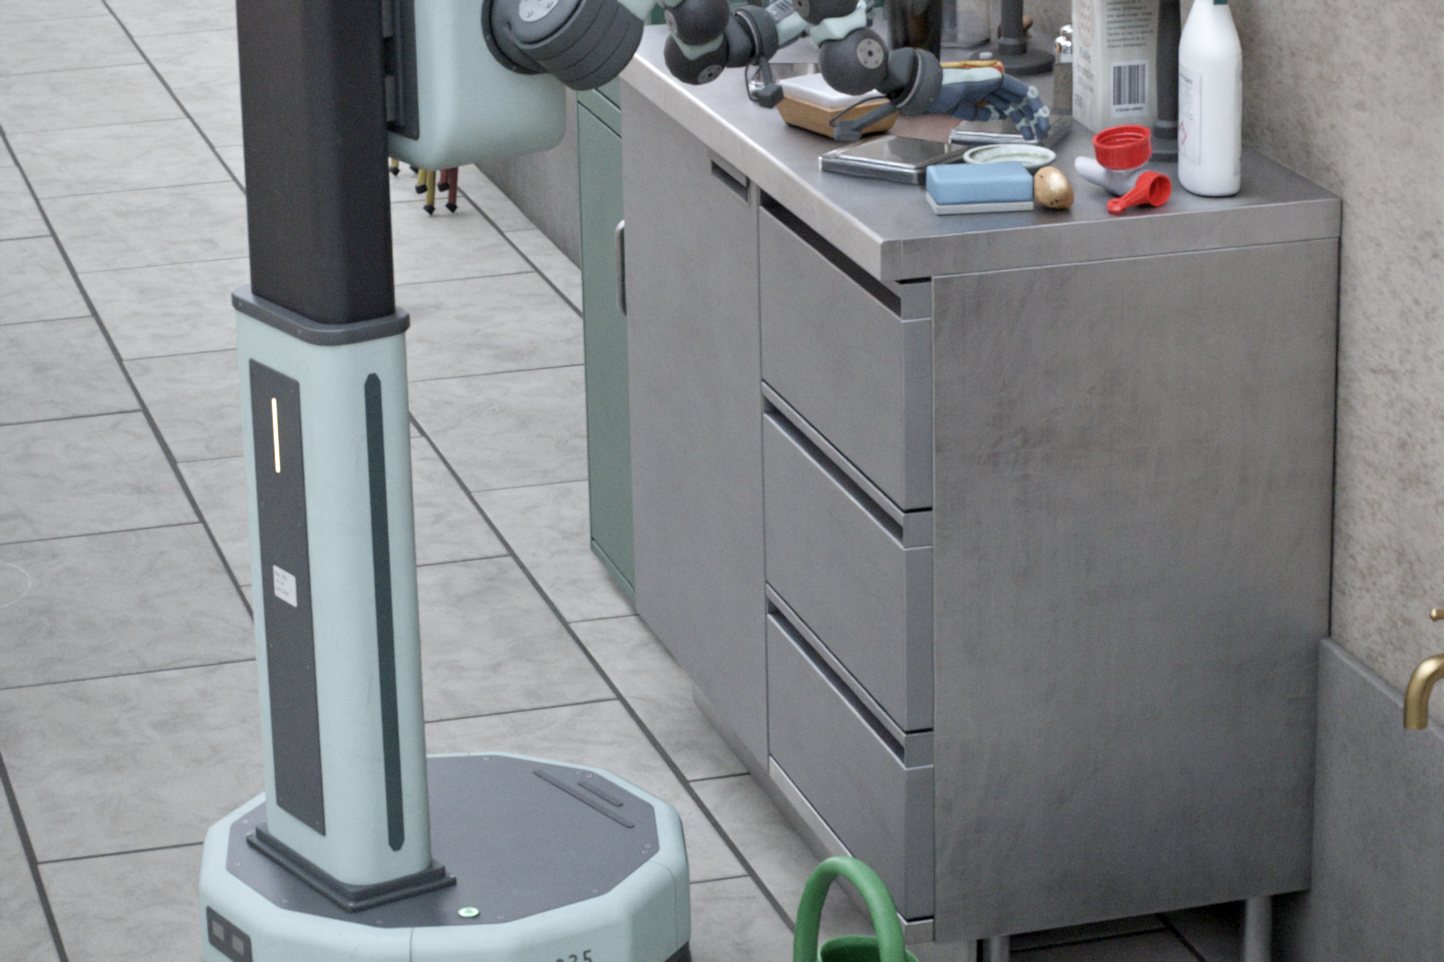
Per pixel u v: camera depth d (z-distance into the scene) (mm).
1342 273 4111
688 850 4796
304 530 3978
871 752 4249
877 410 4100
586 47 3773
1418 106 3890
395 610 3996
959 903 4204
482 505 6053
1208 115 4068
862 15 3955
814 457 4358
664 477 4982
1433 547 3968
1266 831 4284
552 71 3809
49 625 5589
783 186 4262
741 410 4603
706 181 4643
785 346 4400
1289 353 4122
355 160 3857
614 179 5378
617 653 5440
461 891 4090
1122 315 4056
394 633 4002
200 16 9670
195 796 4988
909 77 3965
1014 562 4104
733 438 4649
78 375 6763
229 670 5405
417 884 4090
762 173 4334
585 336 5638
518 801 4314
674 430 4909
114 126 8555
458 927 4008
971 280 3998
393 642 4003
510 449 6317
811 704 4452
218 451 6344
